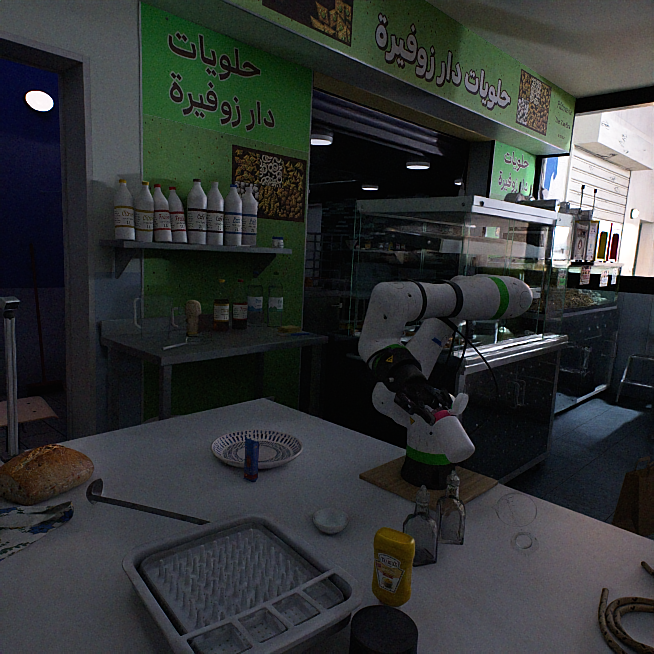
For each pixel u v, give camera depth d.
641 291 5.391
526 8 3.700
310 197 9.284
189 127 2.874
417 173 6.178
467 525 1.273
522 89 4.800
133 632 0.883
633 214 8.694
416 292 1.320
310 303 4.023
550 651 0.889
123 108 2.612
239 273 3.241
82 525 1.195
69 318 2.782
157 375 2.935
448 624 0.936
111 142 2.592
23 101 4.425
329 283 8.248
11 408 1.503
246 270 3.276
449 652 0.872
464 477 1.512
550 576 1.093
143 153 2.711
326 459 1.620
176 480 1.432
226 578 0.963
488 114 4.440
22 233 4.547
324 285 9.197
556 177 6.382
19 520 1.190
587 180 7.041
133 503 1.239
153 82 2.702
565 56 4.535
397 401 1.189
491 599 1.009
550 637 0.921
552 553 1.177
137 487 1.383
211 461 1.565
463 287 1.415
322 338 2.975
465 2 3.643
